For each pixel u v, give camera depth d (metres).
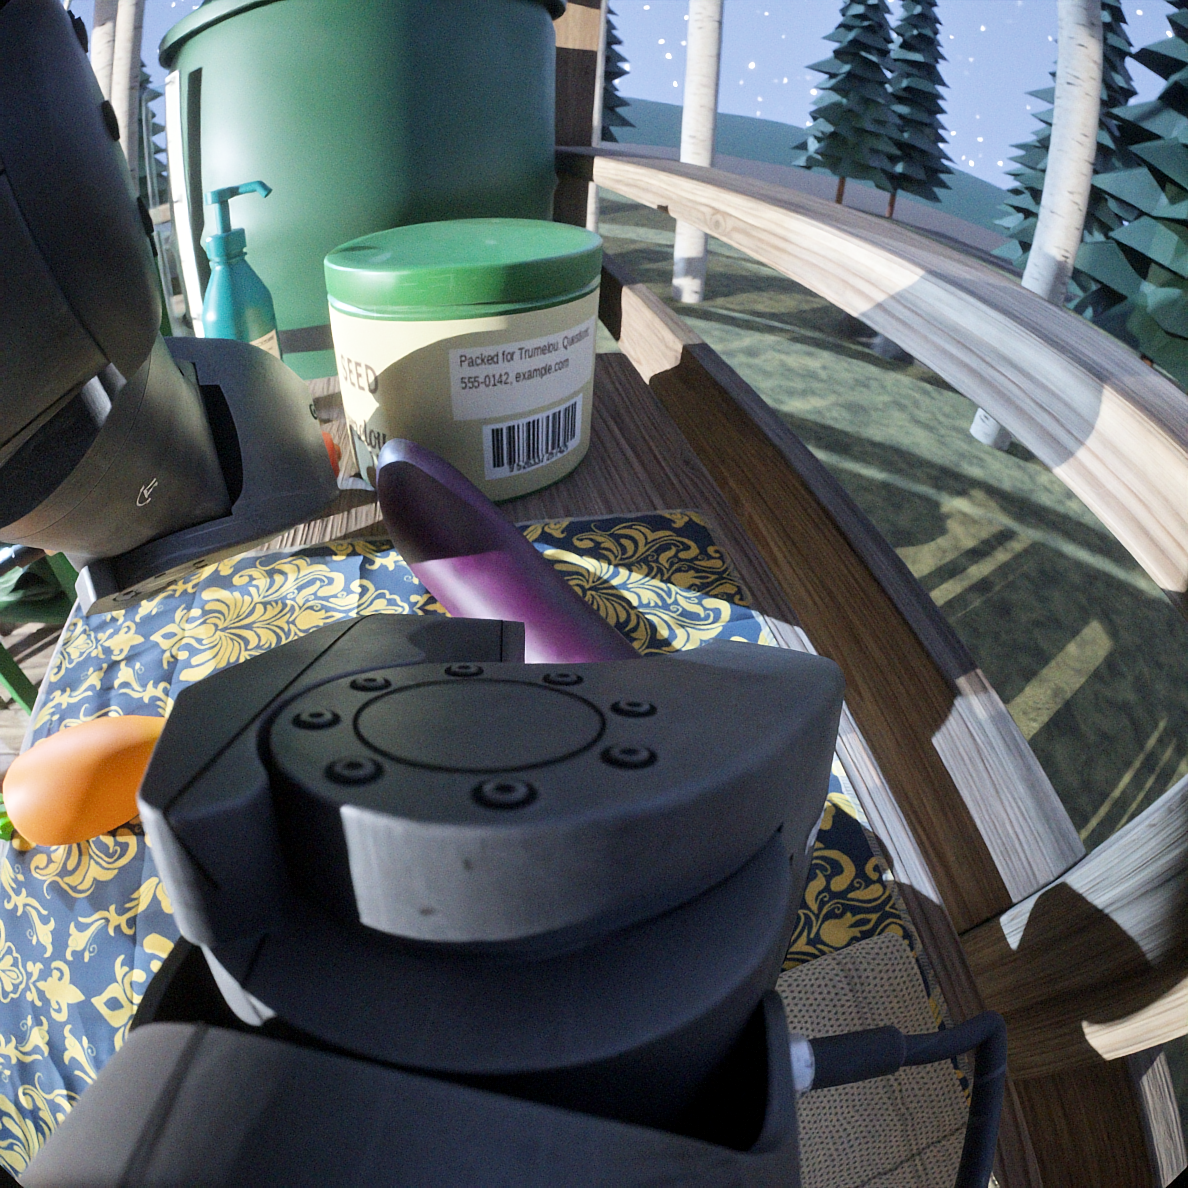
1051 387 0.133
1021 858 0.203
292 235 0.479
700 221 0.350
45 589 0.710
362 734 0.050
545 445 0.307
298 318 0.548
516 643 0.143
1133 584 1.648
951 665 0.270
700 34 2.144
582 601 0.215
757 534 0.458
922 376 2.840
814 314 3.429
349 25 0.337
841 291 0.228
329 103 0.392
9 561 0.130
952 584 1.552
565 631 0.198
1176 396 0.139
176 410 0.114
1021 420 0.149
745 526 0.478
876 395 2.515
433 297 0.229
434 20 0.370
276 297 0.528
